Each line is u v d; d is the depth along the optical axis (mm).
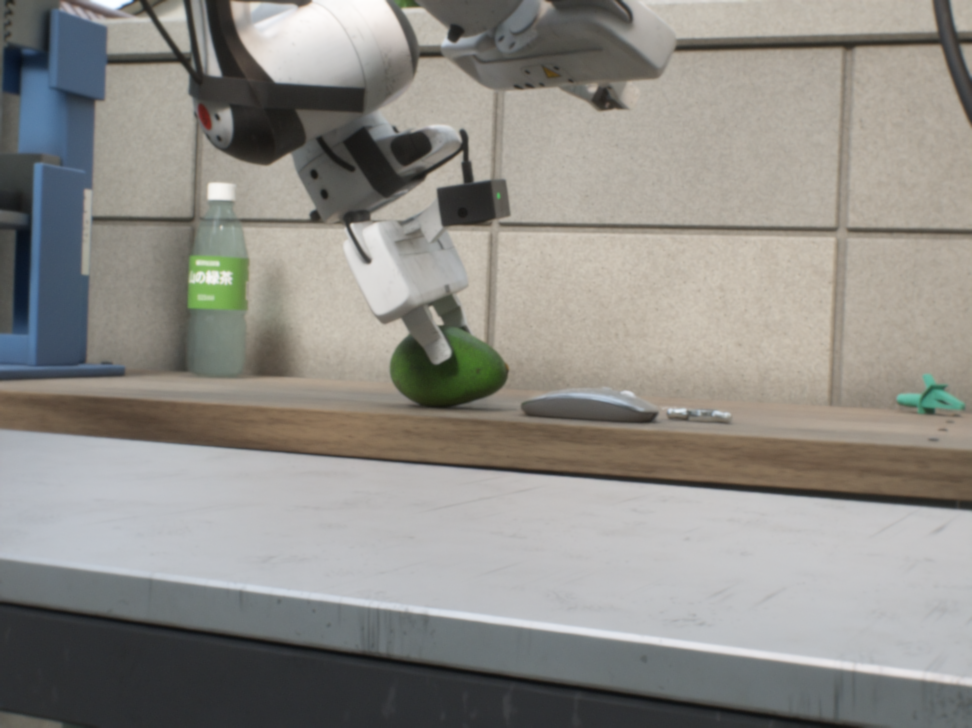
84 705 493
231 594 466
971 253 1550
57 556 504
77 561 496
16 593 502
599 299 1681
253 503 666
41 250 1500
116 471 776
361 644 446
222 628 467
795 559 562
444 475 820
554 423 1128
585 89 1174
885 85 1578
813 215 1603
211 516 618
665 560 547
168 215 1864
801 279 1607
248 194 1828
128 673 485
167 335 1865
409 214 1758
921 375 1567
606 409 1168
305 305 1802
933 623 445
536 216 1706
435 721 438
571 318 1691
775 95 1616
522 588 477
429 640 437
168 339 1865
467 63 1183
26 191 1548
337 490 729
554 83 1151
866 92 1584
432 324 1213
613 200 1676
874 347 1582
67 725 1827
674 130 1653
